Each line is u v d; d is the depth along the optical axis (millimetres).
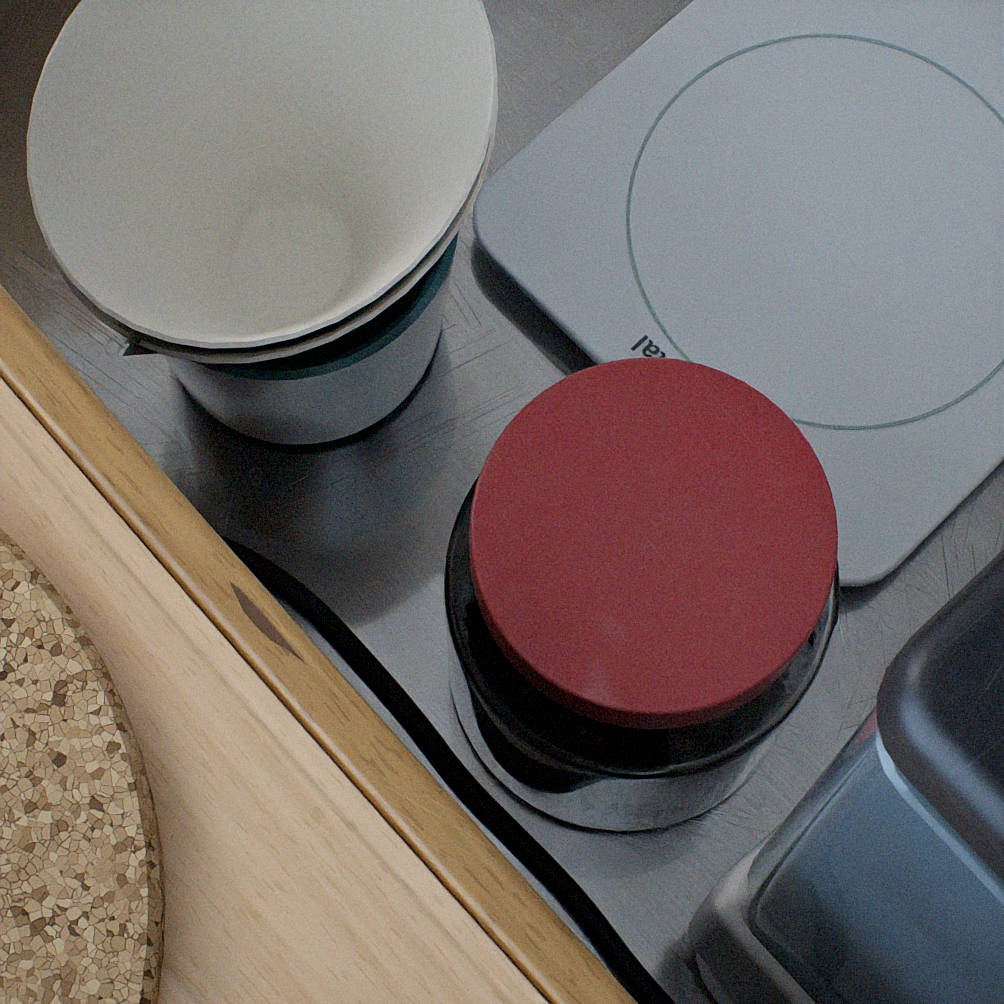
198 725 426
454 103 565
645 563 517
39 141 542
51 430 443
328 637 641
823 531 519
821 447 644
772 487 522
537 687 524
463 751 637
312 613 642
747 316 655
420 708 640
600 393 528
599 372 529
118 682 428
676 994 618
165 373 668
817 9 683
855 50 680
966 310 656
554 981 413
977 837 308
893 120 673
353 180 625
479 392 667
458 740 638
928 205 665
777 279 659
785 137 671
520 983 413
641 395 528
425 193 576
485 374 668
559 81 695
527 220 663
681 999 618
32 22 701
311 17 589
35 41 699
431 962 414
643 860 629
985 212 665
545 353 670
